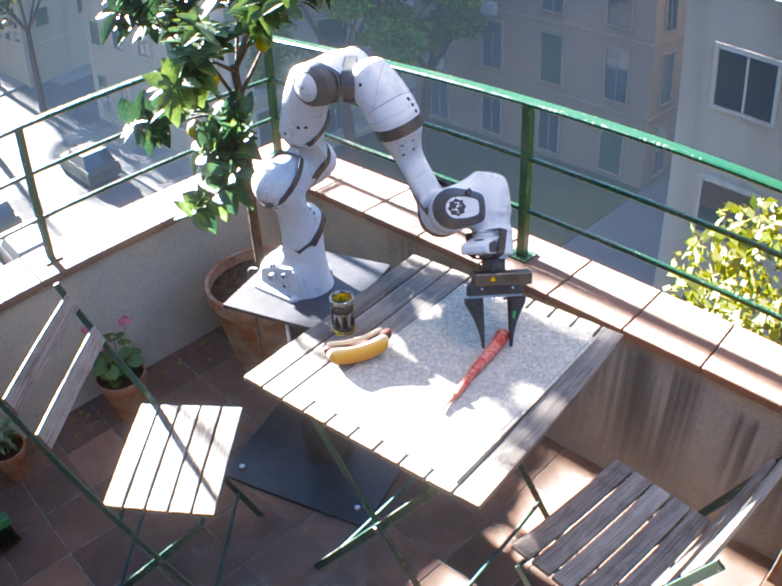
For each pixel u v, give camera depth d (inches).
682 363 73.39
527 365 62.11
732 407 71.66
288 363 63.62
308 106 65.94
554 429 93.28
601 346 64.01
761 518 74.05
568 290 83.68
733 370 70.84
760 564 74.59
